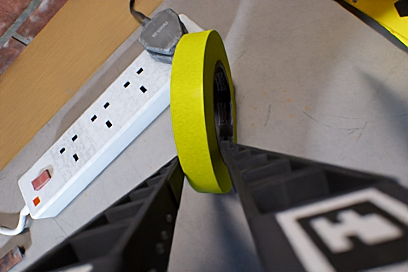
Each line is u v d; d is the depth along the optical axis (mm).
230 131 207
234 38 256
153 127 265
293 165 69
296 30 233
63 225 277
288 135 212
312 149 202
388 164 181
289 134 212
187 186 234
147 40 222
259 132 222
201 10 281
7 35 372
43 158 272
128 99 248
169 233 80
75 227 270
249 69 241
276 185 58
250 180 73
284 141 212
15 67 390
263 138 219
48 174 260
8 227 307
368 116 193
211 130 127
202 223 220
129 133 252
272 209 59
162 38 216
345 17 219
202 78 115
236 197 215
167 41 213
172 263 221
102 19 342
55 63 356
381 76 197
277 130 217
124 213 77
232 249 206
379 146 186
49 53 367
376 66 200
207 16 276
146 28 226
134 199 92
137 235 57
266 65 236
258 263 196
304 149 205
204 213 222
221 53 171
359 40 210
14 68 390
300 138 208
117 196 260
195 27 240
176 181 111
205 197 225
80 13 364
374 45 205
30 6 364
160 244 66
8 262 280
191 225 224
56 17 383
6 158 343
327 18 225
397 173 178
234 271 201
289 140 211
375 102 194
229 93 202
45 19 386
